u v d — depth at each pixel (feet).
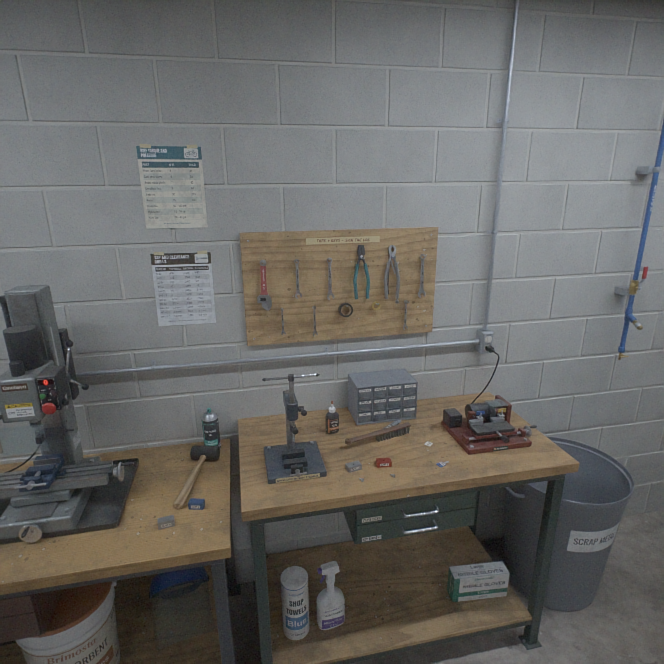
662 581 7.202
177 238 5.527
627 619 6.582
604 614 6.662
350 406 6.464
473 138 5.900
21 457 5.944
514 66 5.737
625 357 7.476
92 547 4.516
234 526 6.905
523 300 6.766
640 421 7.983
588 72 5.951
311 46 5.210
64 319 5.538
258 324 5.989
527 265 6.607
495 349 6.919
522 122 5.969
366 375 6.382
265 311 5.956
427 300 6.383
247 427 6.153
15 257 5.231
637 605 6.798
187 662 5.526
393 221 6.010
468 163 5.984
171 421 6.204
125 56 4.889
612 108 6.164
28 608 4.343
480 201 6.177
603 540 6.233
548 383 7.313
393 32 5.340
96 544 4.553
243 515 4.571
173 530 4.728
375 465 5.284
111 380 5.873
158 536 4.649
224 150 5.357
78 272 5.414
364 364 6.544
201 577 6.037
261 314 5.957
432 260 6.221
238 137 5.335
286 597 5.593
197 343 5.958
